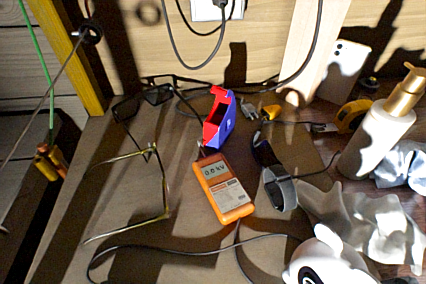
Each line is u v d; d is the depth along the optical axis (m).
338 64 0.522
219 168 0.431
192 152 0.488
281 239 0.370
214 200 0.391
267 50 0.564
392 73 0.647
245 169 0.458
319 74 0.533
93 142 0.510
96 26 0.435
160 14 0.484
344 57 0.506
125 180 0.445
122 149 0.496
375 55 0.601
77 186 0.438
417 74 0.299
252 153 0.479
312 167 0.459
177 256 0.355
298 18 0.464
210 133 0.446
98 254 0.355
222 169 0.430
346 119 0.481
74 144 0.767
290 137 0.512
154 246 0.365
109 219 0.395
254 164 0.466
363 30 0.549
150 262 0.350
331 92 0.571
